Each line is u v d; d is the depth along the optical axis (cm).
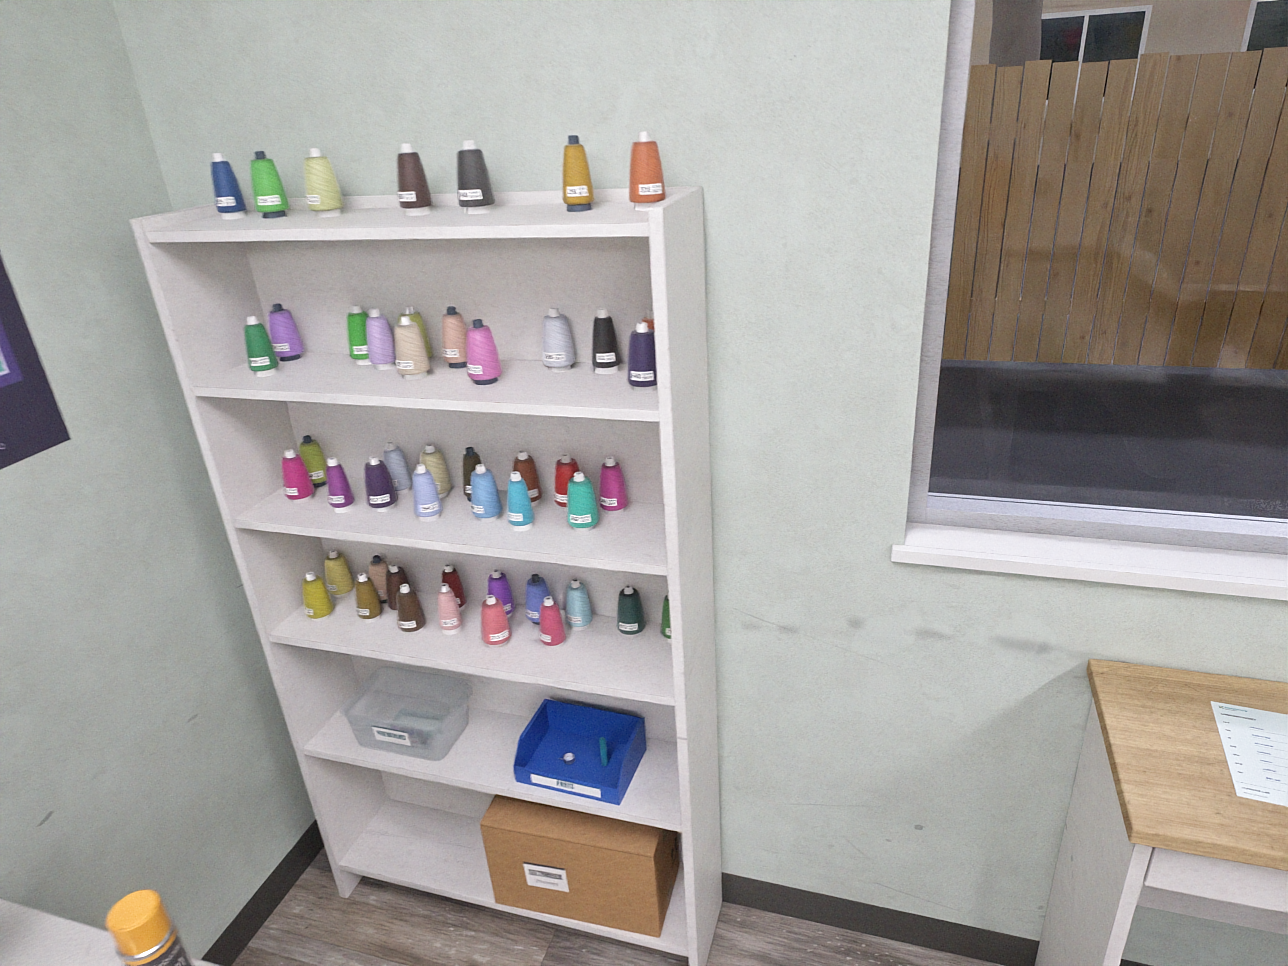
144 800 174.1
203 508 182.9
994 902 182.8
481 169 134.9
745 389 149.2
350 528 162.0
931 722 167.6
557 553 148.3
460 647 172.3
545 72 136.1
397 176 139.1
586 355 154.4
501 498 169.8
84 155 150.8
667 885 192.1
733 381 149.2
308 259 163.6
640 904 184.2
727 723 183.8
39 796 152.1
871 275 134.4
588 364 153.6
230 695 194.7
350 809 214.5
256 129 156.2
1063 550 147.8
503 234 125.1
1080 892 150.6
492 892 201.1
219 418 163.6
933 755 170.9
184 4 149.9
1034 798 168.0
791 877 198.2
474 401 139.4
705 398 149.2
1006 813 171.7
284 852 216.8
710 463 157.6
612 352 146.2
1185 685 142.8
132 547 166.6
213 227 143.1
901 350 138.1
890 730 171.5
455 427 170.2
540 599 174.7
